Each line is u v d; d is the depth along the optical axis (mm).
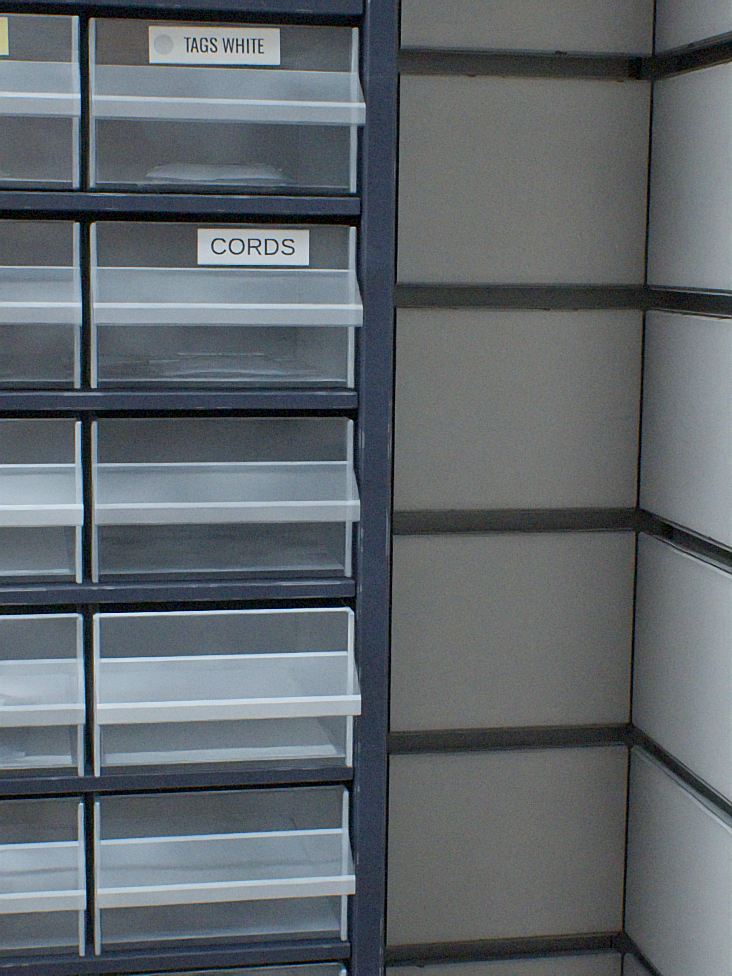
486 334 780
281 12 598
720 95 703
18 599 607
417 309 773
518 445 789
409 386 776
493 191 772
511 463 789
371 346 618
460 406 782
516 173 772
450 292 785
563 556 800
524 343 783
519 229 776
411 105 760
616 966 832
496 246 775
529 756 810
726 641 703
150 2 589
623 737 837
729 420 698
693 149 732
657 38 772
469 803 807
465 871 811
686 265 741
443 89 762
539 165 774
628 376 794
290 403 616
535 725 808
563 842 818
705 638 725
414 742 809
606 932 829
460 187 769
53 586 611
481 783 807
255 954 640
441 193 767
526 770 810
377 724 636
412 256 769
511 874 816
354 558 633
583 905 824
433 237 769
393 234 615
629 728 837
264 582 624
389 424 623
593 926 827
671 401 760
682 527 754
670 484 763
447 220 770
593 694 811
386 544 628
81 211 612
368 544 627
